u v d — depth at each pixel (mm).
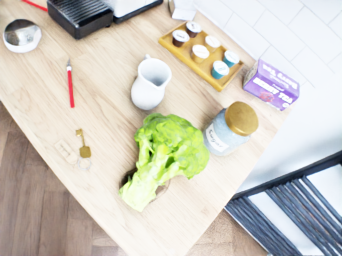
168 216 429
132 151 462
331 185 772
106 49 547
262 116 603
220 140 458
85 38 544
